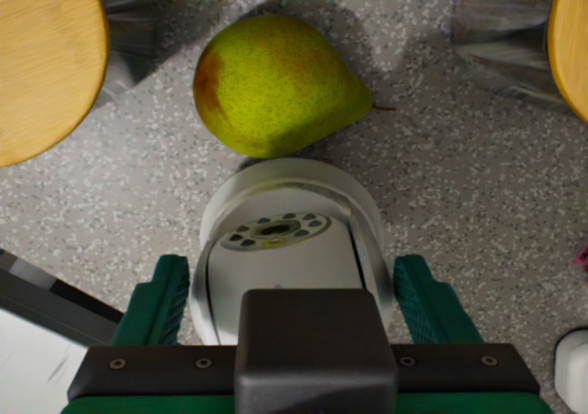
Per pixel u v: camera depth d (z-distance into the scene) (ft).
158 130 1.115
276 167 1.019
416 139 1.157
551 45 0.696
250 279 0.723
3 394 1.493
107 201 1.156
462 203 1.211
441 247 1.243
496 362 0.498
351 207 0.923
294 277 0.714
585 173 1.207
